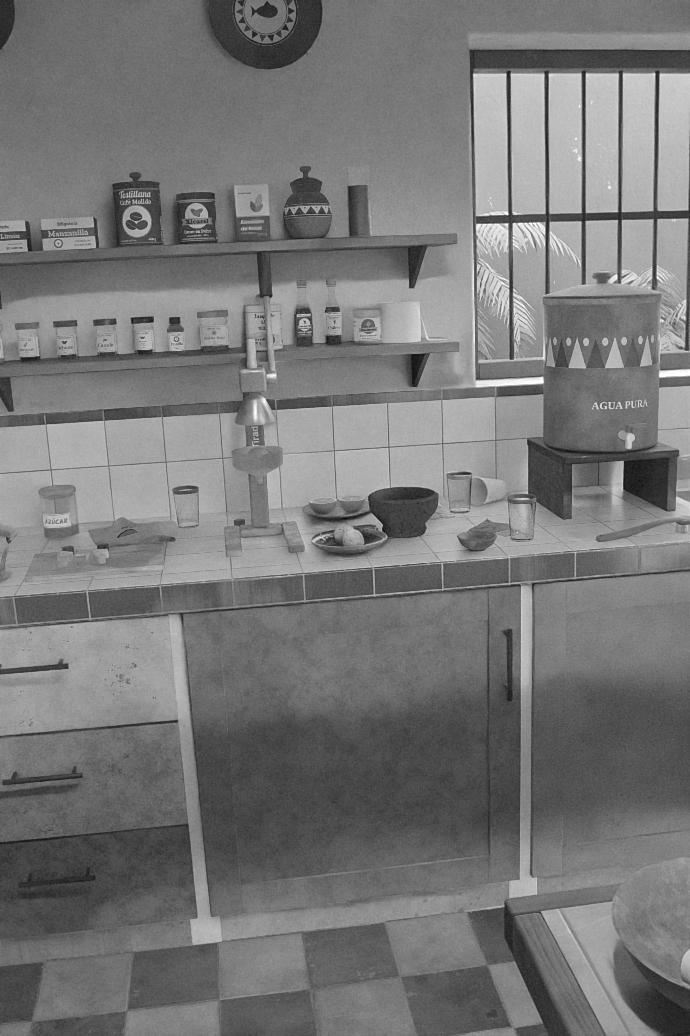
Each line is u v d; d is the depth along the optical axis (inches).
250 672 85.15
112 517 104.35
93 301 99.35
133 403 102.24
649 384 95.61
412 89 98.86
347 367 104.47
